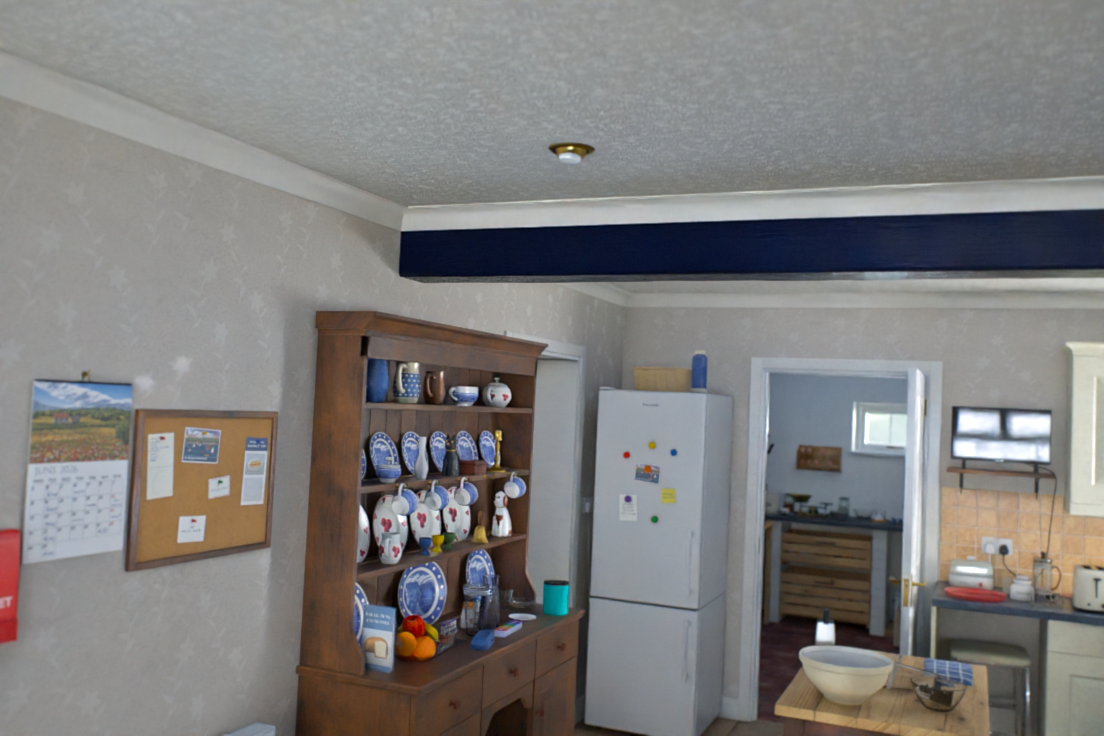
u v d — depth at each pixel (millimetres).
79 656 2424
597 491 5398
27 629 2288
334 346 3207
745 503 5741
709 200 3213
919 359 5412
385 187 3318
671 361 5969
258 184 2982
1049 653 4568
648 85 2146
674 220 3290
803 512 8567
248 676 2995
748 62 1981
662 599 5218
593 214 3397
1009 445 5092
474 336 3785
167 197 2650
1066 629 4546
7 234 2216
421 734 3045
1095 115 2213
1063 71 1950
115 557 2518
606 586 5345
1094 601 4559
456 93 2268
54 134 2322
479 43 1941
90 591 2449
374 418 3529
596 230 3405
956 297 5328
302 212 3180
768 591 8325
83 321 2410
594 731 5359
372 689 3072
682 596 5176
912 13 1707
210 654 2843
